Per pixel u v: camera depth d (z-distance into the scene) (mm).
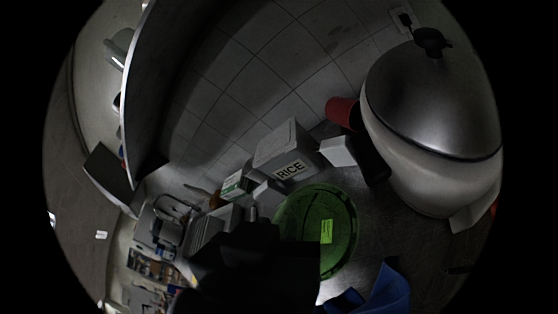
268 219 166
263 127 497
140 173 510
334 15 213
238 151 589
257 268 69
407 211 154
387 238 159
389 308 67
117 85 320
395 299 65
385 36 213
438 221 95
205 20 214
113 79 291
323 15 219
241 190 548
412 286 68
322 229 262
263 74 361
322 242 244
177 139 554
